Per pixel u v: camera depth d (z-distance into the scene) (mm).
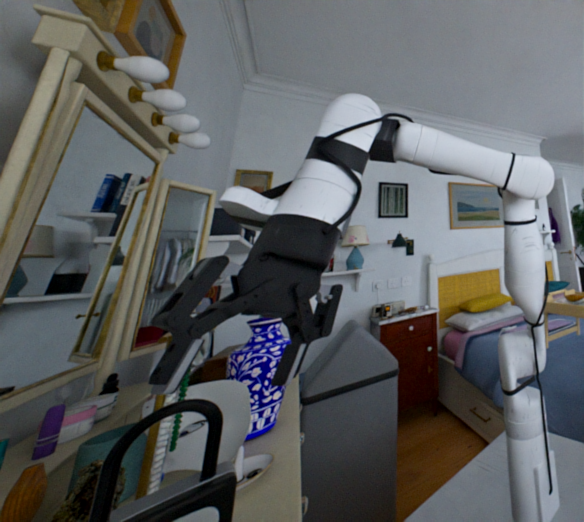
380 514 1175
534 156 541
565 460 691
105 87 598
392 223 2585
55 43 493
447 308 2622
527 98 3016
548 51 2339
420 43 2096
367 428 1226
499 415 1594
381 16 1835
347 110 389
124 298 761
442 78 2525
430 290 2548
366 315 2273
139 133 780
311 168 349
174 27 1037
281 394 686
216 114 1629
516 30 2079
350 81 2423
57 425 513
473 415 1811
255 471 515
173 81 1032
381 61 2232
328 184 346
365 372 1275
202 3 1292
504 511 573
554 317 2255
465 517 570
